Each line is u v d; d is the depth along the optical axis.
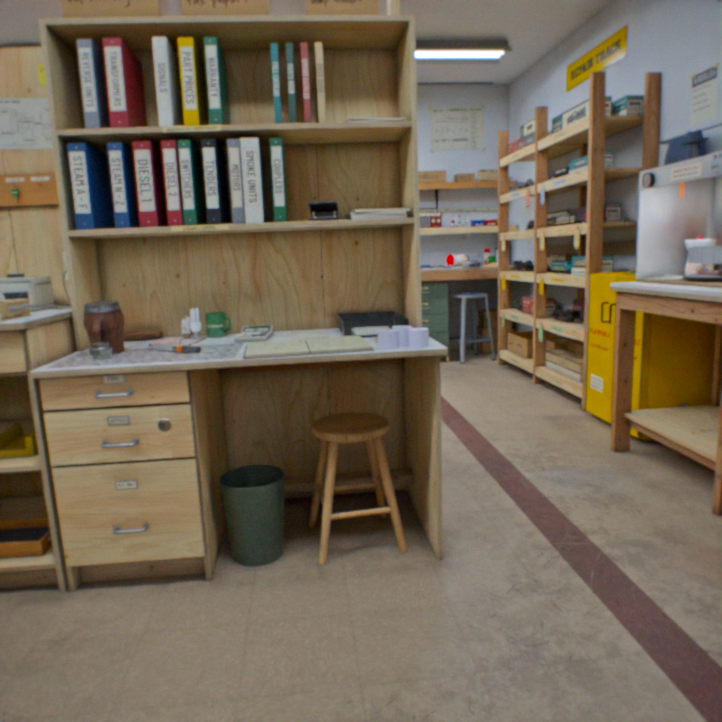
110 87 1.950
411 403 2.363
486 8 4.014
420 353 1.833
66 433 1.787
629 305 2.782
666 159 3.322
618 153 3.988
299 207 2.356
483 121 5.967
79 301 2.085
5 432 1.948
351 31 2.084
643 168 3.559
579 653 1.515
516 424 3.552
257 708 1.373
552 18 4.224
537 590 1.810
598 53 4.148
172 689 1.443
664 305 2.508
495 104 5.951
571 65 4.563
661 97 3.474
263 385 2.467
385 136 2.226
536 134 4.262
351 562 2.026
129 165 2.077
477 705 1.355
